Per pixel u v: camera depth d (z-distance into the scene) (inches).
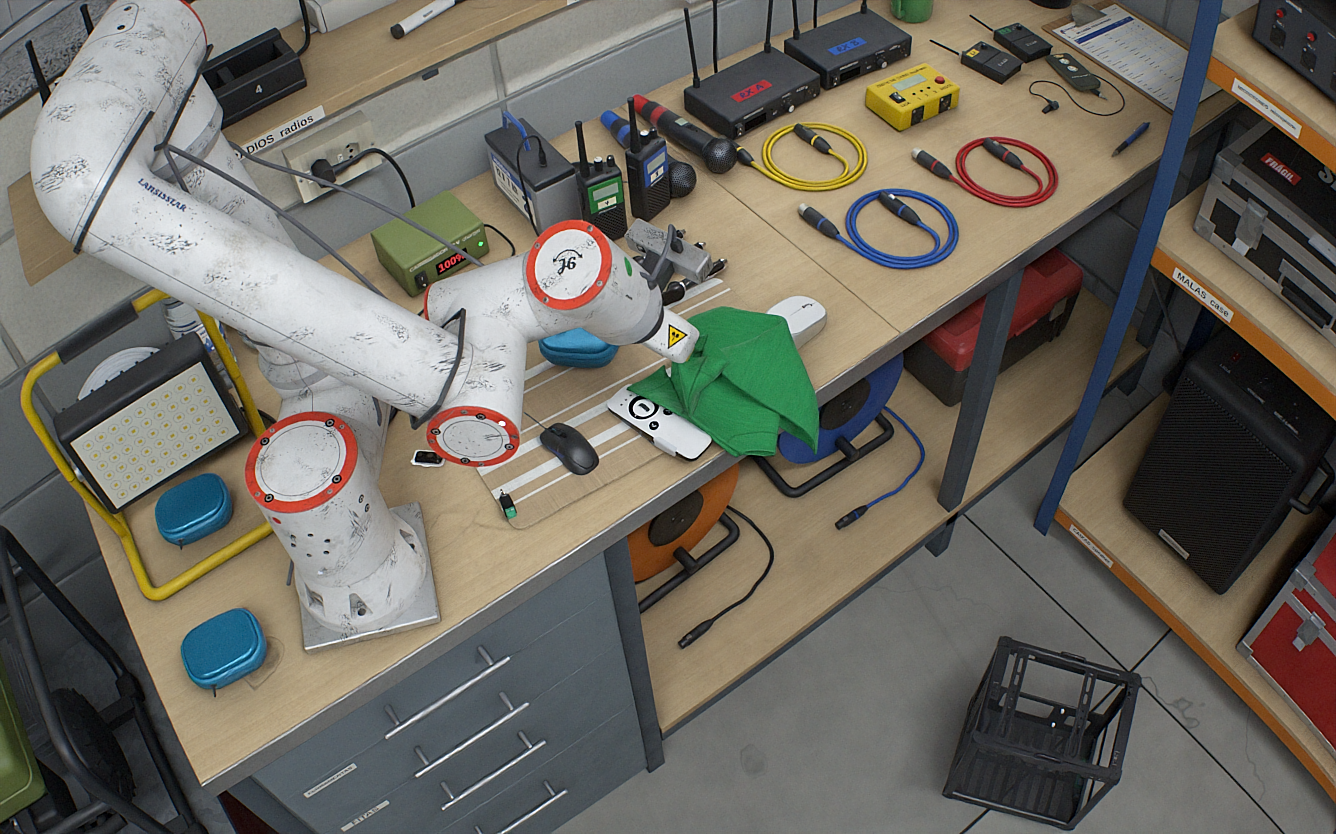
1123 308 65.03
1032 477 89.13
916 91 62.84
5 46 41.21
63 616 61.15
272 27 47.82
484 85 58.62
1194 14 68.07
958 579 83.50
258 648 41.95
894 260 55.69
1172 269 59.76
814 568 77.40
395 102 55.53
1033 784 72.20
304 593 42.68
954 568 84.16
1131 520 80.30
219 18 45.54
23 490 53.58
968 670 78.49
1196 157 75.56
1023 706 76.21
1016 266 56.54
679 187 58.75
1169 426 71.15
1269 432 63.02
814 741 75.83
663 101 65.86
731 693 78.65
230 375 44.60
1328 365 53.04
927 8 69.99
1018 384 87.03
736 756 75.46
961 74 66.73
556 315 36.67
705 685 72.10
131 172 27.76
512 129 58.77
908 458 83.01
